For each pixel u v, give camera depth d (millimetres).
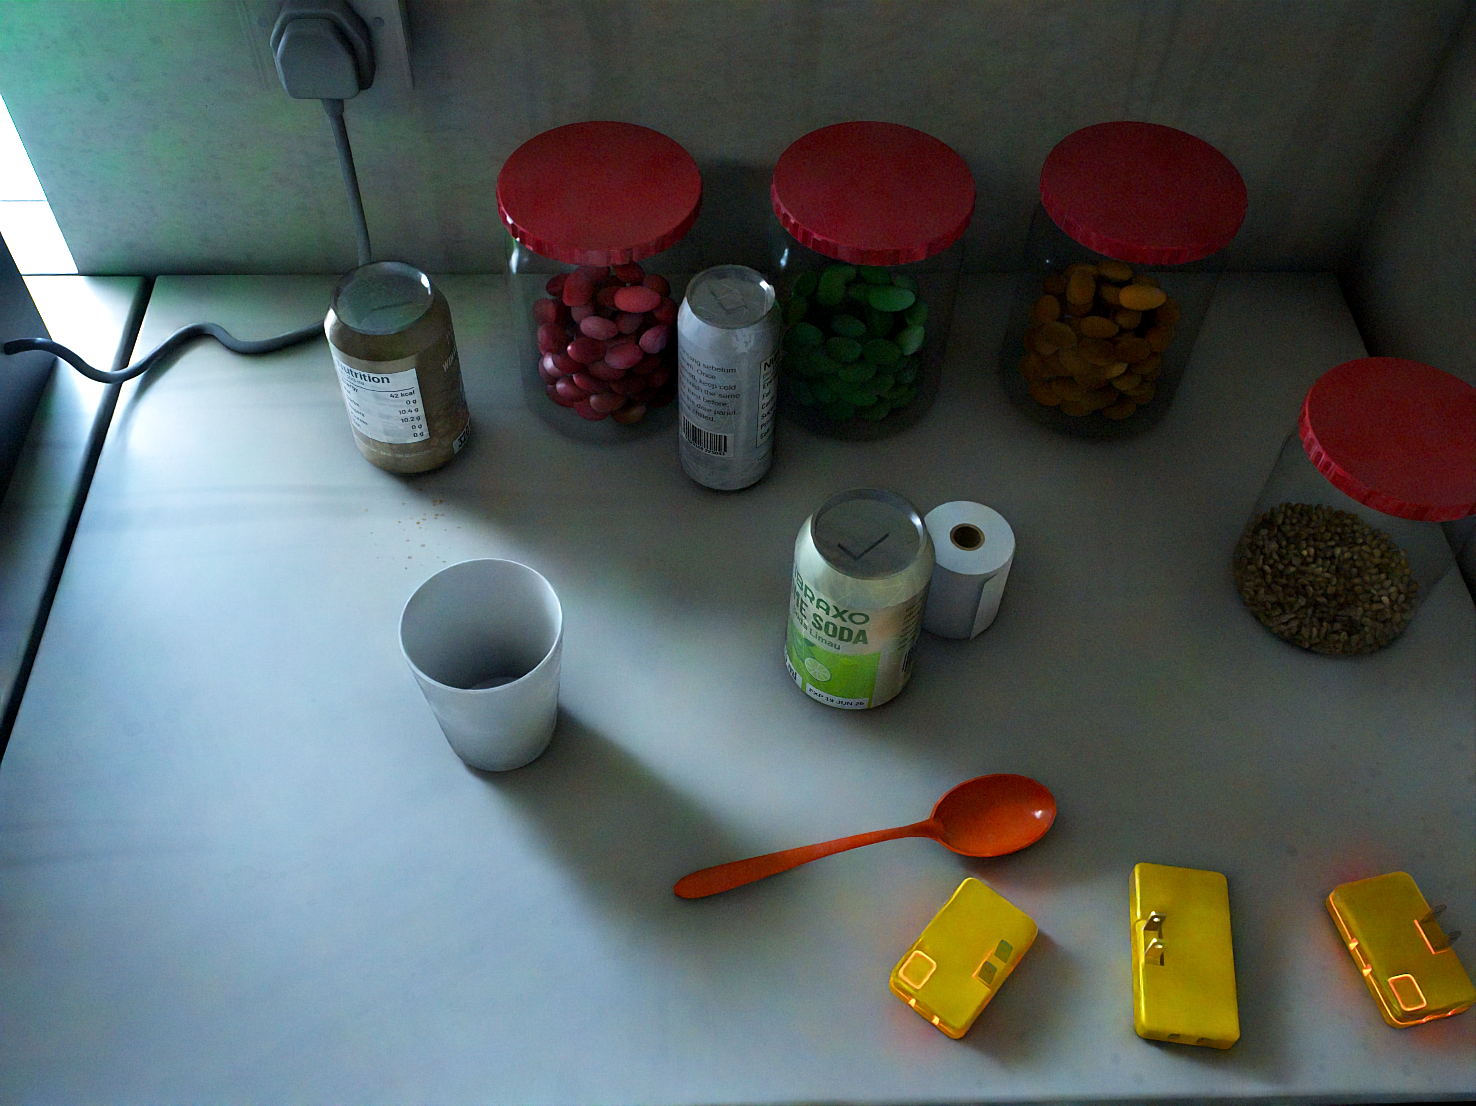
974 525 740
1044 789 694
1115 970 656
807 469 837
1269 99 849
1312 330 917
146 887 670
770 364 748
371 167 869
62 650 749
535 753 708
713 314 728
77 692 734
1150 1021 628
